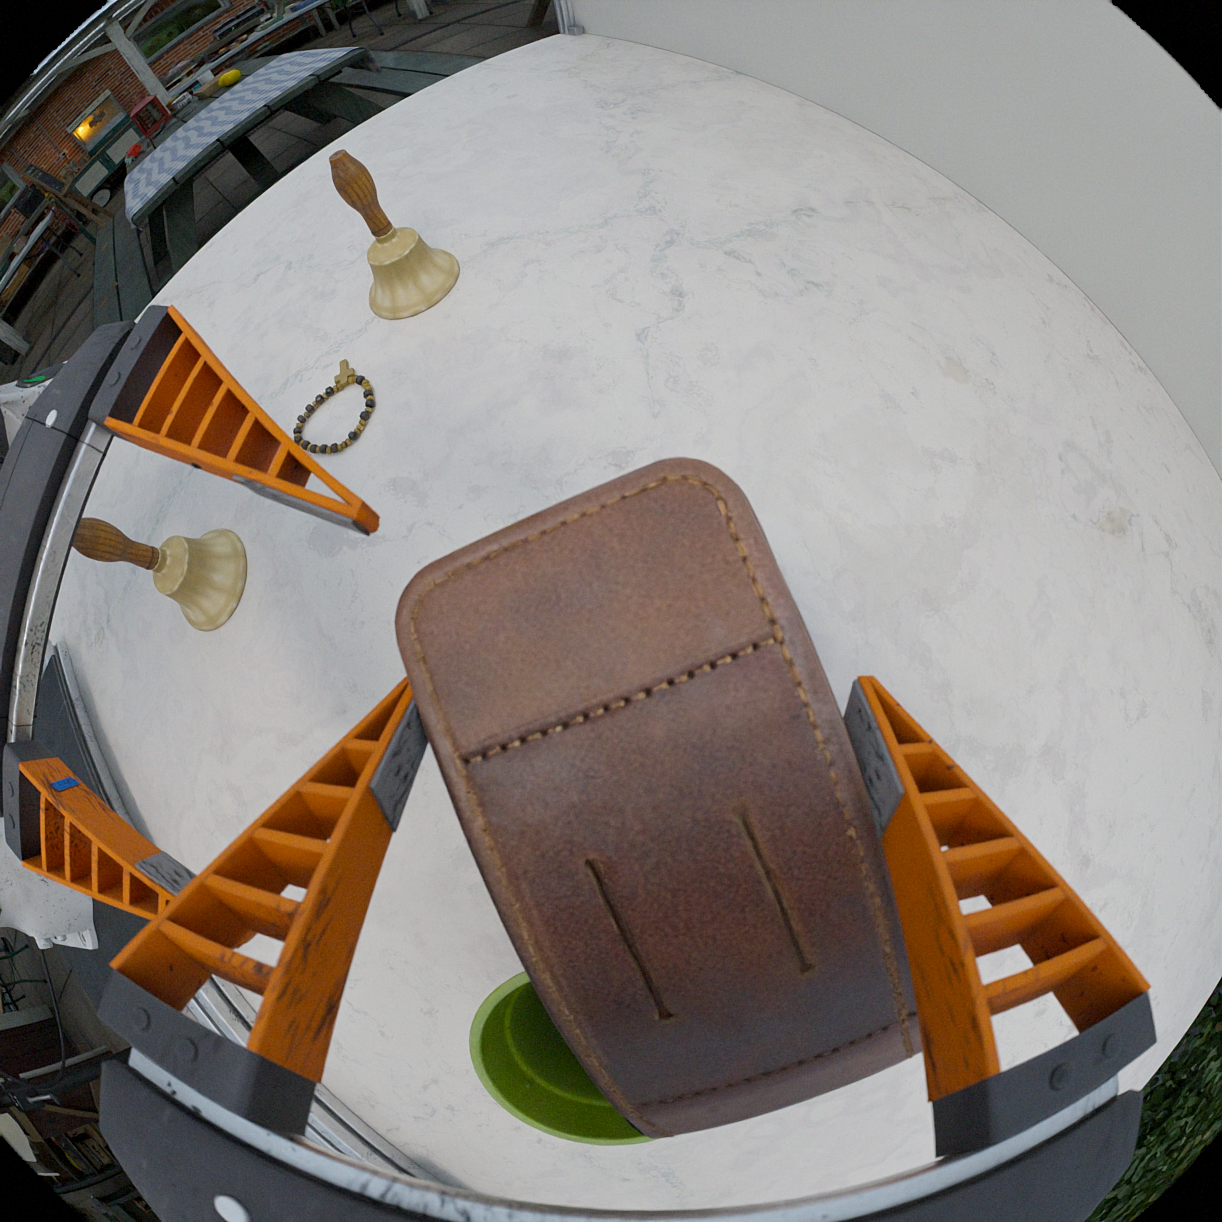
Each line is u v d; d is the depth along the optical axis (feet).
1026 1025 0.819
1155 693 0.924
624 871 0.348
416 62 3.499
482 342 1.216
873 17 0.730
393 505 1.164
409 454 1.181
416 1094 0.937
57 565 0.329
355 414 1.217
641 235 1.238
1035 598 1.006
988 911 0.205
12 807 0.260
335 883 0.257
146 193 2.176
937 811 0.278
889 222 1.200
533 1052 0.738
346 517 0.342
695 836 0.344
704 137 1.311
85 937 0.879
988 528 1.041
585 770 0.359
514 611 0.375
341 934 0.253
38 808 0.296
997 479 1.056
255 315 1.339
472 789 0.369
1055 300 1.122
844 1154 0.809
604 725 0.360
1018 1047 0.807
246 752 1.107
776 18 0.990
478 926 1.006
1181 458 1.003
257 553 1.184
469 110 1.456
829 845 0.331
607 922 0.345
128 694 1.170
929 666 1.011
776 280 1.182
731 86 1.379
